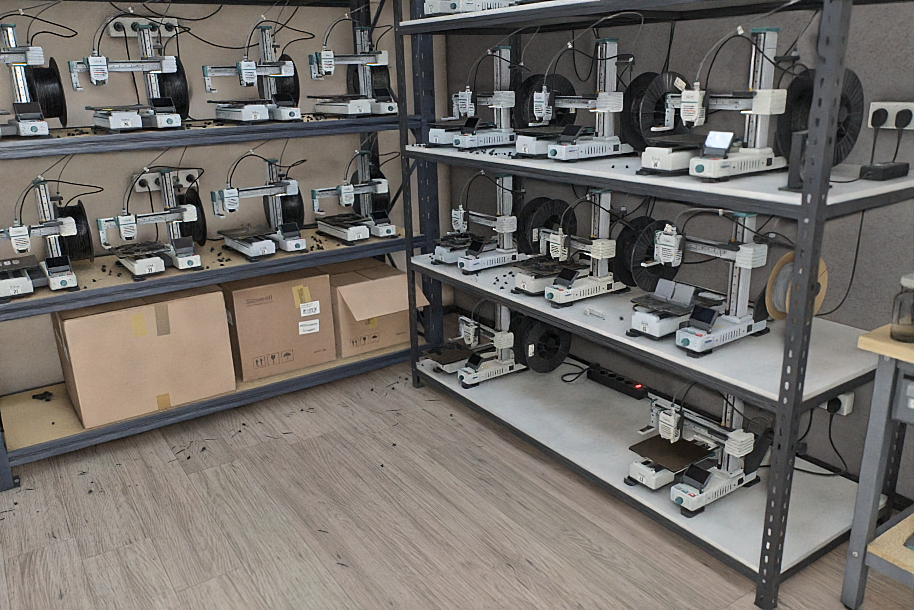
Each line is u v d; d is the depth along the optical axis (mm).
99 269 2859
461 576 2057
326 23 3469
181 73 2854
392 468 2628
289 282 3091
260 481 2568
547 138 2417
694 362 1948
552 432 2622
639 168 2131
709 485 2165
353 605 1957
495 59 2746
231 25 3233
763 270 2537
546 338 3047
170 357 2828
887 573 1785
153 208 3232
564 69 3155
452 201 4088
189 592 2024
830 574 2022
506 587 2008
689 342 1994
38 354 3113
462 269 2923
